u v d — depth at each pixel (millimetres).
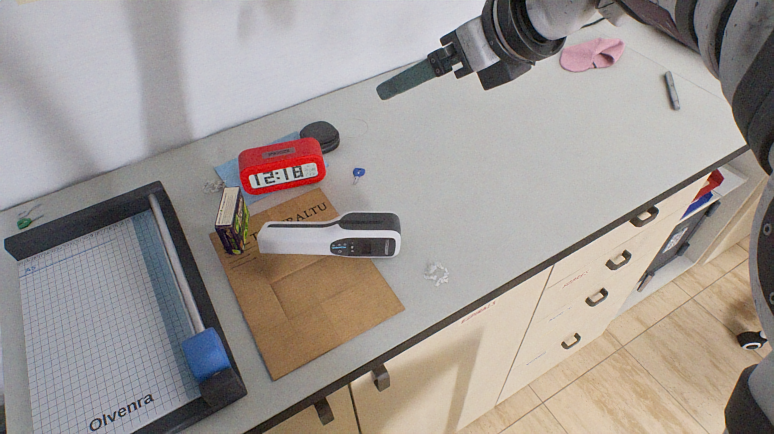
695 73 1085
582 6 328
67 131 843
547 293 951
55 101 801
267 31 916
